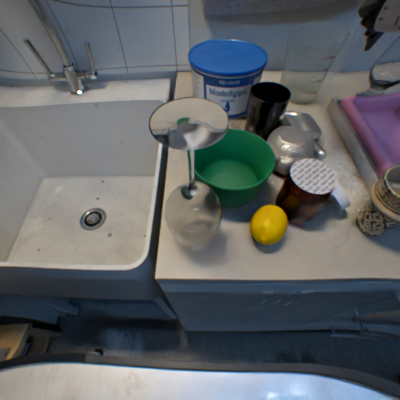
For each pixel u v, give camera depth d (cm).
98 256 72.7
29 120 70.5
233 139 42.3
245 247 37.8
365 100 51.8
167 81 70.4
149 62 67.3
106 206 83.0
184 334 108.1
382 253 36.3
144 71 69.6
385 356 101.5
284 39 61.5
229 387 26.3
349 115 50.0
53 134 75.0
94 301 117.4
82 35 61.0
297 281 35.4
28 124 71.7
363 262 35.6
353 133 47.2
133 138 76.0
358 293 42.7
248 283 36.6
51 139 76.6
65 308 100.8
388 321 70.2
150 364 84.6
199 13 57.1
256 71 46.6
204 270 35.9
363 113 53.8
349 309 57.3
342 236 38.3
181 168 47.8
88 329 109.9
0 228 70.3
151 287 54.5
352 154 47.5
